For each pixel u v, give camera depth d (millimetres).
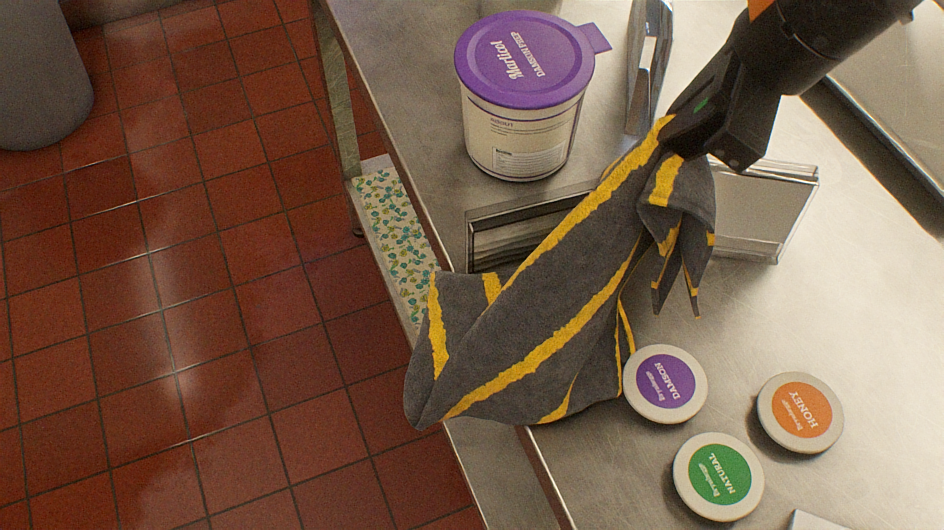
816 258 760
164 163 1948
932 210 793
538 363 619
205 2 2285
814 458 650
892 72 901
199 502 1489
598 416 670
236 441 1557
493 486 1309
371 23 940
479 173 814
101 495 1492
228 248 1810
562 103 717
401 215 1613
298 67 2136
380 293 1748
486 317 620
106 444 1549
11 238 1821
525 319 604
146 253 1801
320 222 1853
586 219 570
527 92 719
